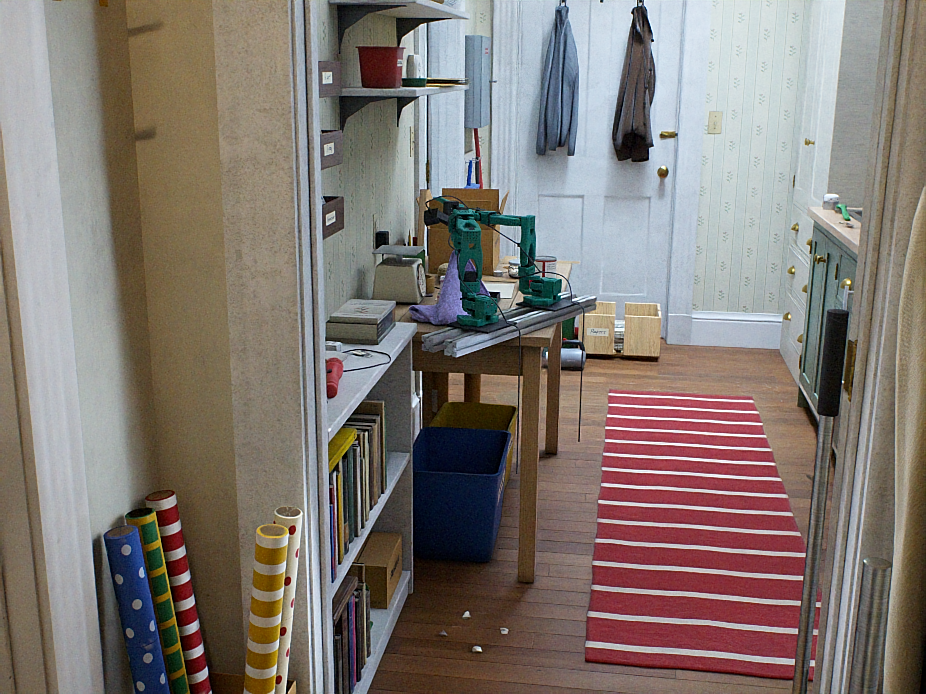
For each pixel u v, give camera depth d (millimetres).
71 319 1530
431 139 5111
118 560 1661
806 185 5144
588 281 5942
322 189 2856
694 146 5570
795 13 5348
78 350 1595
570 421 4566
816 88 4970
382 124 3529
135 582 1675
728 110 5515
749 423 4542
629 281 5917
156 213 1776
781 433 4434
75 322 1582
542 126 5666
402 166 3881
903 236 1584
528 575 3124
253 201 1728
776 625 2897
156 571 1754
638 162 5735
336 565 2266
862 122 4513
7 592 1514
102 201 1648
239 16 1653
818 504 1538
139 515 1737
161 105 1728
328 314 2973
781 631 2866
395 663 2708
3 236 1382
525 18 5636
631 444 4277
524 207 5891
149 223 1783
